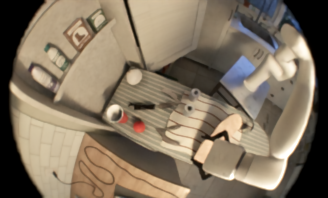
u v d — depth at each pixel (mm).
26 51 83
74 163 469
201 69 1692
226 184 1115
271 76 999
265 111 1413
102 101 623
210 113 557
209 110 562
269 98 1346
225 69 1471
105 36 432
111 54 536
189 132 533
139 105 562
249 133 505
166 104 578
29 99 114
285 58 241
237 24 833
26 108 146
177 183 473
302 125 63
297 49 84
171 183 450
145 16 369
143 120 562
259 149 464
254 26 937
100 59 477
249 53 990
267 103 1454
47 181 190
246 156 191
